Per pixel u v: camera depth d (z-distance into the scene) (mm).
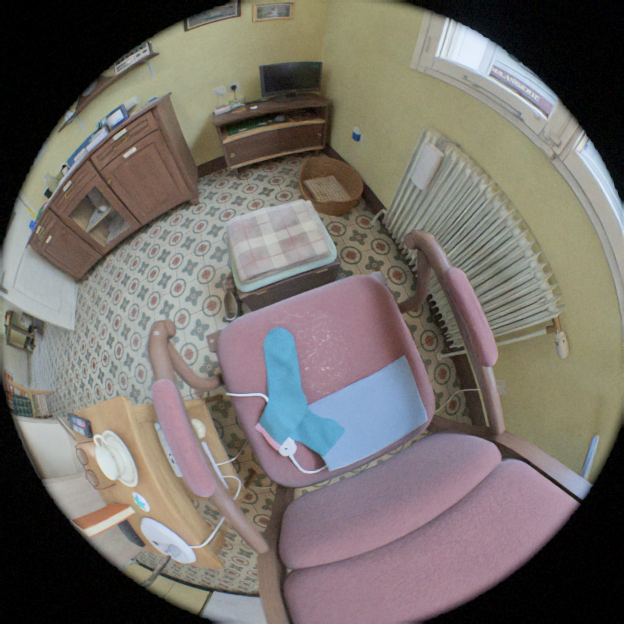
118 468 166
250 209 1142
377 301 533
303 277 750
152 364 278
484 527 83
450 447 288
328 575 102
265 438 421
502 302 472
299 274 727
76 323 839
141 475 208
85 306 889
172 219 1117
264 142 984
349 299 532
